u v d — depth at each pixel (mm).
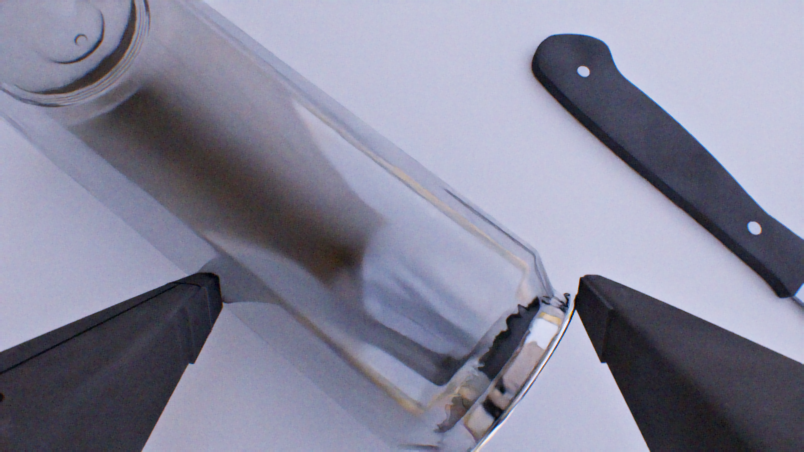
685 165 210
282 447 165
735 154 222
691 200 204
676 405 94
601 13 241
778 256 200
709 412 85
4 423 76
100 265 178
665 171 208
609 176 212
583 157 214
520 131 215
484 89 220
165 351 110
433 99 216
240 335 175
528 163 210
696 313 196
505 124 215
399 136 208
